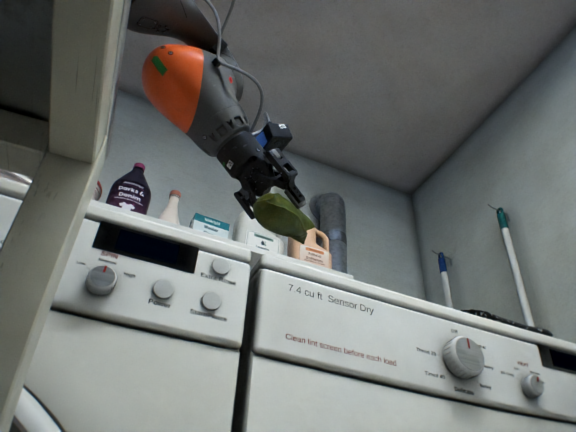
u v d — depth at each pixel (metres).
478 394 0.729
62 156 0.396
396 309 0.756
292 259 1.454
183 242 0.673
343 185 2.196
